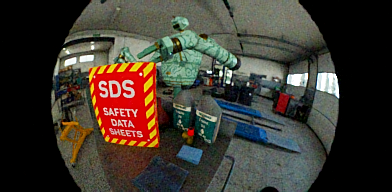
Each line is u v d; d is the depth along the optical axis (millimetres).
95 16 972
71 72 2873
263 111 3280
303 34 1101
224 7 1807
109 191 405
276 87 5541
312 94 1918
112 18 1634
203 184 201
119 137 276
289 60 4107
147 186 164
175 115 429
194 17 2631
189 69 677
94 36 1927
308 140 1194
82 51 3223
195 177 223
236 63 436
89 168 486
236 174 915
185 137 358
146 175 196
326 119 789
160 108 495
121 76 217
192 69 694
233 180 835
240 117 2616
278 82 5684
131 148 285
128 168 203
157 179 193
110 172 160
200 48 349
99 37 2224
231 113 2865
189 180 212
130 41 3706
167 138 383
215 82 9188
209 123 336
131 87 234
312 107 1816
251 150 1323
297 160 820
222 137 422
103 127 249
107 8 1008
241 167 1015
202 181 211
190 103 387
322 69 1006
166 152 306
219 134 445
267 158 1094
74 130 846
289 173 667
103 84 207
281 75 5402
